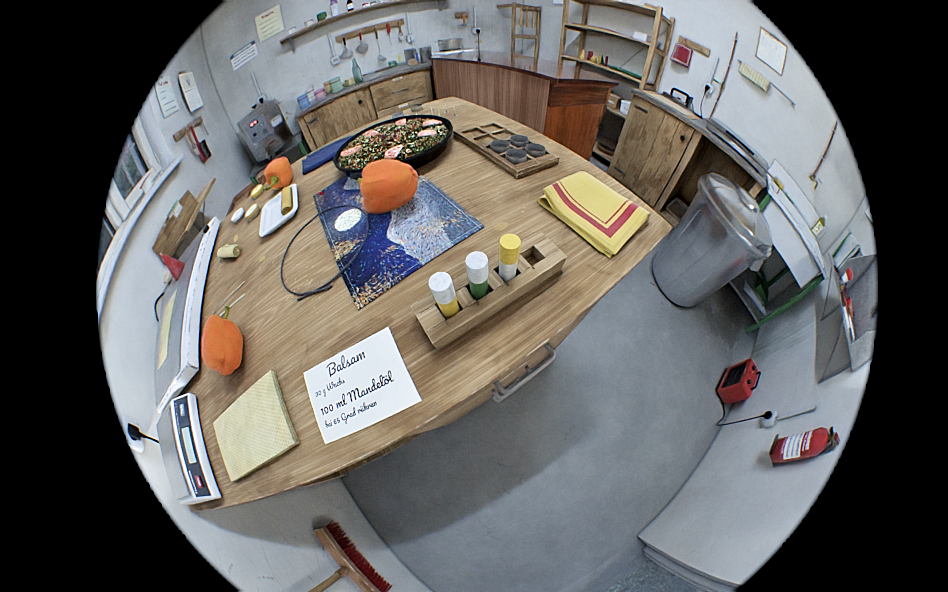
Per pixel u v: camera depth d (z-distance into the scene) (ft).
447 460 2.759
